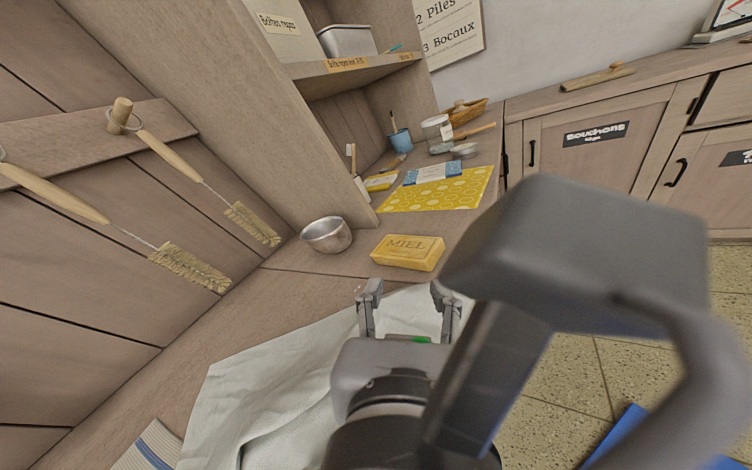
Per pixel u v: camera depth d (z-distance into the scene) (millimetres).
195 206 367
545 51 852
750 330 674
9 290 230
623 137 714
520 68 913
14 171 193
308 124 281
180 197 355
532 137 794
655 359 693
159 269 327
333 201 391
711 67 534
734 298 749
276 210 484
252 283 403
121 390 289
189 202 360
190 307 357
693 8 678
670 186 751
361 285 298
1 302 244
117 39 273
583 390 691
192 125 351
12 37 235
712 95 580
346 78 428
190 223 360
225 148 372
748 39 546
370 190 581
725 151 661
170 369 290
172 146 344
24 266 238
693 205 803
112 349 288
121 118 251
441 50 929
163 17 234
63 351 257
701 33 670
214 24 223
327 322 262
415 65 686
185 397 245
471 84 1010
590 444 600
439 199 423
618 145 735
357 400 69
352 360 81
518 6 787
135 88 311
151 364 312
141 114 303
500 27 841
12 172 193
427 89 727
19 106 238
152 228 322
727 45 582
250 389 223
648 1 694
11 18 235
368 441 51
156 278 324
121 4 237
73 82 267
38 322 244
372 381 72
